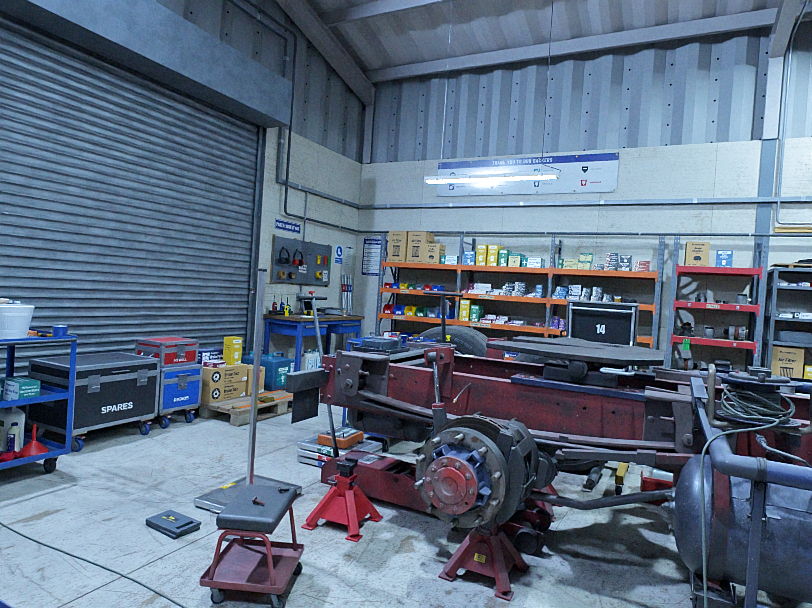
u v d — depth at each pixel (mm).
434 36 6962
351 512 2789
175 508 2962
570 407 2371
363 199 8064
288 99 6011
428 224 7558
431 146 7595
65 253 4346
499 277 7065
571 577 2502
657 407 2200
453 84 7545
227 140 5802
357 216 8089
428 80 7688
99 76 4498
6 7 3716
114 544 2526
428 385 2692
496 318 6807
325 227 7373
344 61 7332
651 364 2327
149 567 2348
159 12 4491
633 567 2637
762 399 1748
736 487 1691
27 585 2156
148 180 4977
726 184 5891
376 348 3182
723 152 5909
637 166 6311
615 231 6413
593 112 6636
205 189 5562
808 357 5528
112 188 4667
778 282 5367
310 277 7069
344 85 7617
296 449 4162
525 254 6909
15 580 2185
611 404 2293
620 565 2649
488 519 2026
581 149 6726
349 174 7819
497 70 7162
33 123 4064
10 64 3893
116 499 3028
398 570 2462
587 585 2440
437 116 7574
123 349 4855
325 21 6802
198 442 4175
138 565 2358
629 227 6341
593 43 6387
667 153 6166
